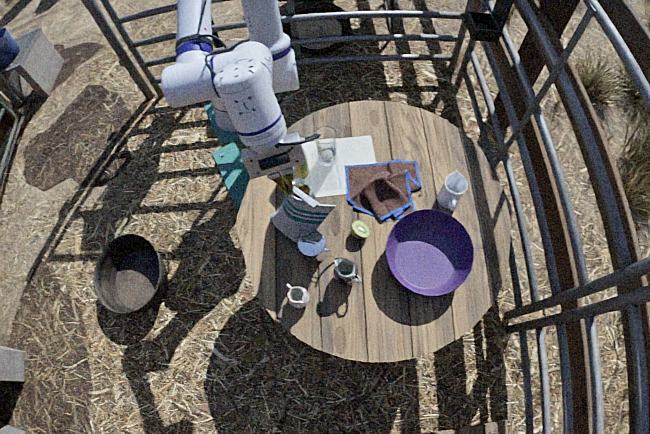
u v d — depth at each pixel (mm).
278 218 1036
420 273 1086
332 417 1487
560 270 1321
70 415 1470
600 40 2302
